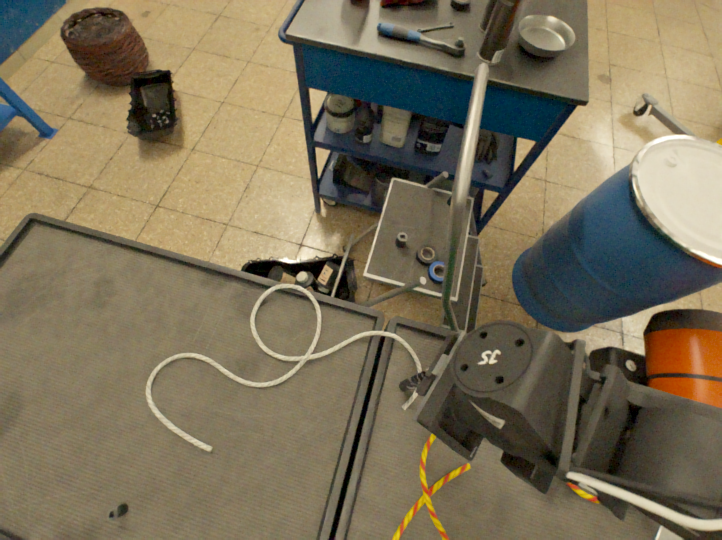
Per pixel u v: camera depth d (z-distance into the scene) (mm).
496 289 1606
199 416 498
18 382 508
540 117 912
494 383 202
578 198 1840
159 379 516
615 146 2006
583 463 184
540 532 455
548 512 465
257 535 443
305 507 457
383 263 911
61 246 600
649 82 2253
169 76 1916
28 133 1889
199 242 1650
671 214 916
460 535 451
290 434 493
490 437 269
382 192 1460
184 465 472
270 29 2333
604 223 1045
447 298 825
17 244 597
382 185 1420
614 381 201
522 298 1561
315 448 486
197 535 441
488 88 880
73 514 445
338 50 890
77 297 564
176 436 486
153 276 583
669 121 1982
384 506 461
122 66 1915
